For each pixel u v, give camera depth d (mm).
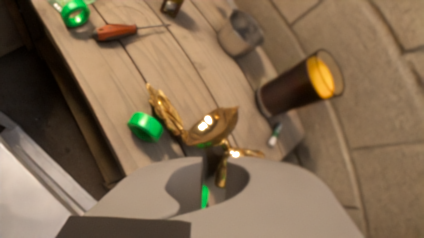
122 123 298
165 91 297
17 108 1176
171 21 314
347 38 120
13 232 307
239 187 62
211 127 260
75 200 914
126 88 305
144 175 72
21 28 1010
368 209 132
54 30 335
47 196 310
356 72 124
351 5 97
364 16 88
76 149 1102
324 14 138
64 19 303
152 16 319
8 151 328
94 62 317
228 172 74
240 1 280
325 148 211
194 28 307
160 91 286
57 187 838
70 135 1117
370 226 127
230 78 286
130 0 329
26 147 981
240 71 285
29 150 977
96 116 307
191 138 262
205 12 309
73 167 1090
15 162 323
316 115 217
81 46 324
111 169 854
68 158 1100
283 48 240
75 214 328
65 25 335
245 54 268
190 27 308
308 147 252
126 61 312
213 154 274
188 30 308
